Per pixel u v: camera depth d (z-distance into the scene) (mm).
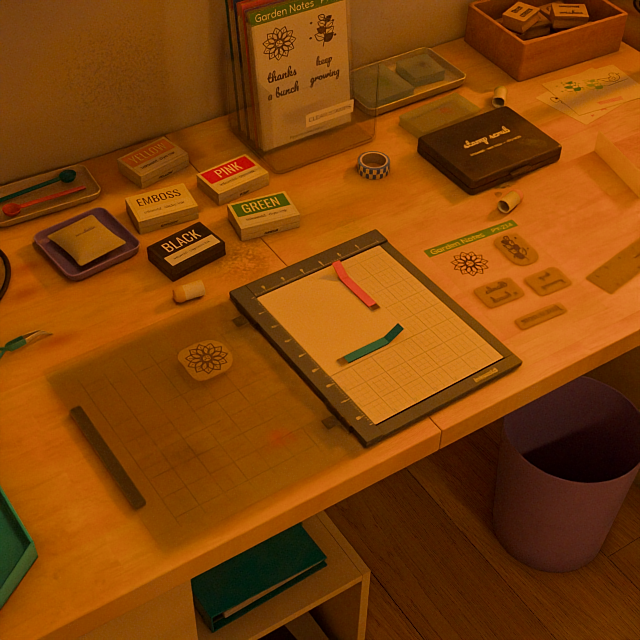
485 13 1566
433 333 1116
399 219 1270
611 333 1134
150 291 1170
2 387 1063
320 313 1134
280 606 1406
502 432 1697
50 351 1100
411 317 1133
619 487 1634
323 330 1116
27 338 1096
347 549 1473
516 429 1810
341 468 995
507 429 1774
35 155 1313
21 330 1122
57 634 876
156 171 1306
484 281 1191
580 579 1791
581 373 1125
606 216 1281
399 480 1936
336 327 1119
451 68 1506
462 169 1308
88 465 993
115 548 927
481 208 1288
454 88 1487
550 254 1228
